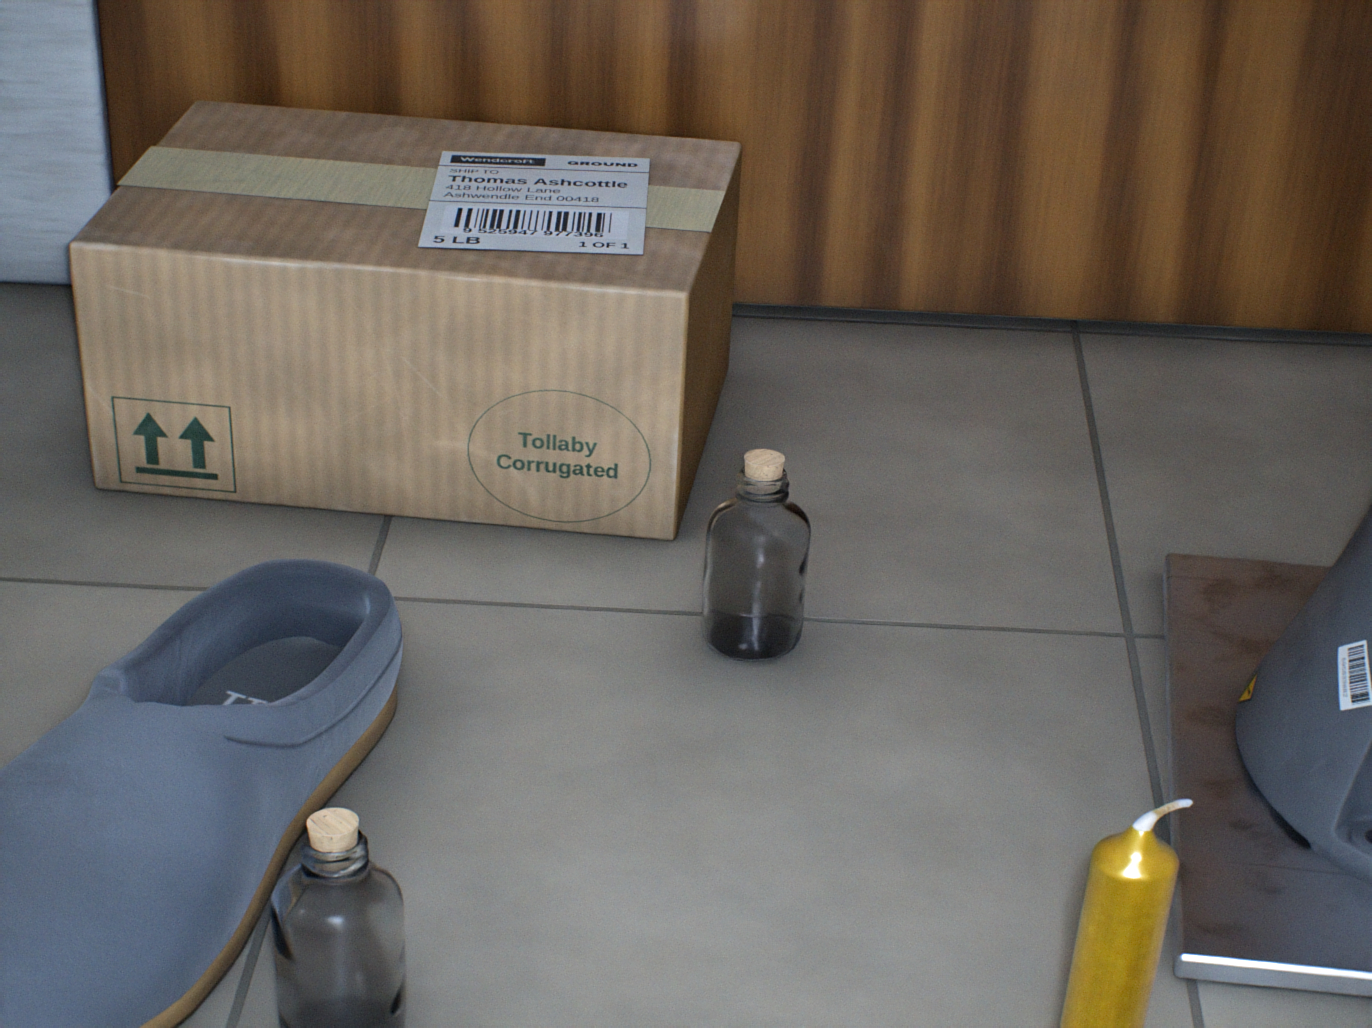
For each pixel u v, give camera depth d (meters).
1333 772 0.940
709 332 1.176
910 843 0.962
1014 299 1.344
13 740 0.999
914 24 1.256
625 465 1.126
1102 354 1.329
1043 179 1.303
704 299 1.135
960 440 1.241
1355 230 1.312
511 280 1.079
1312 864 0.941
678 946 0.906
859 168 1.303
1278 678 0.986
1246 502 1.198
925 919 0.924
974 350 1.327
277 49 1.278
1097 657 1.078
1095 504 1.191
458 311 1.090
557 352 1.096
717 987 0.887
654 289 1.075
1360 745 0.931
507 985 0.884
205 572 1.112
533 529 1.153
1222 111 1.277
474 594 1.104
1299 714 0.961
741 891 0.934
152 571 1.111
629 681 1.050
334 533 1.144
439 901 0.923
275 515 1.156
